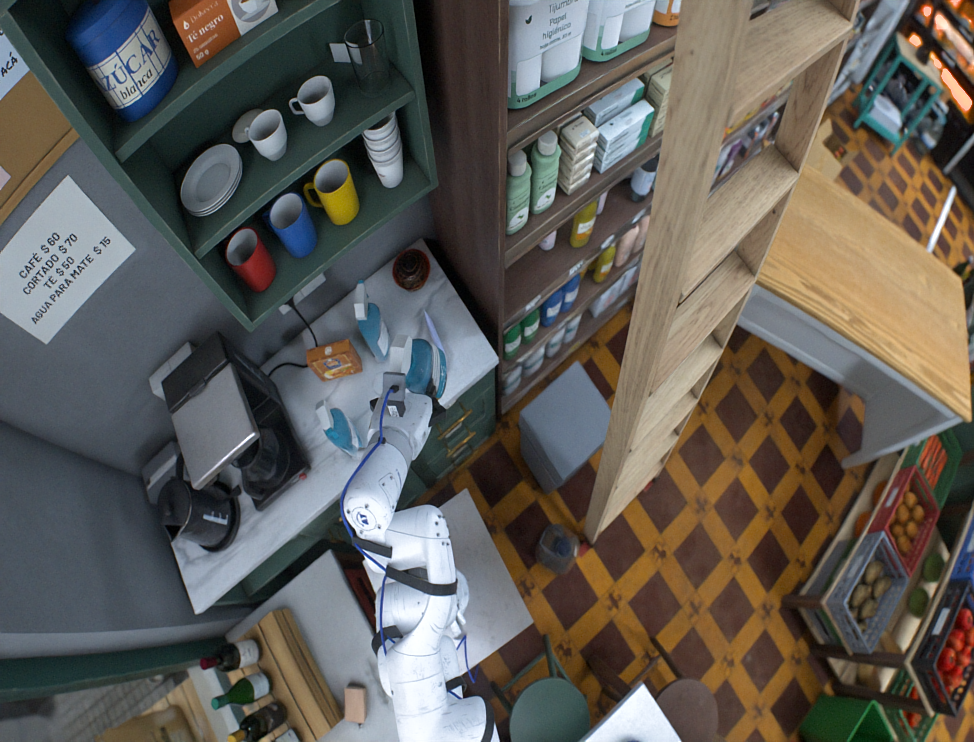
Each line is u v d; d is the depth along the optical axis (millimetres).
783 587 1905
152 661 968
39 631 566
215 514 1075
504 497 2094
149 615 942
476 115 782
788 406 2199
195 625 1127
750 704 1736
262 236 928
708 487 2082
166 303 912
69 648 679
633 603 1926
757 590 1911
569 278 1482
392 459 661
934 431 1426
